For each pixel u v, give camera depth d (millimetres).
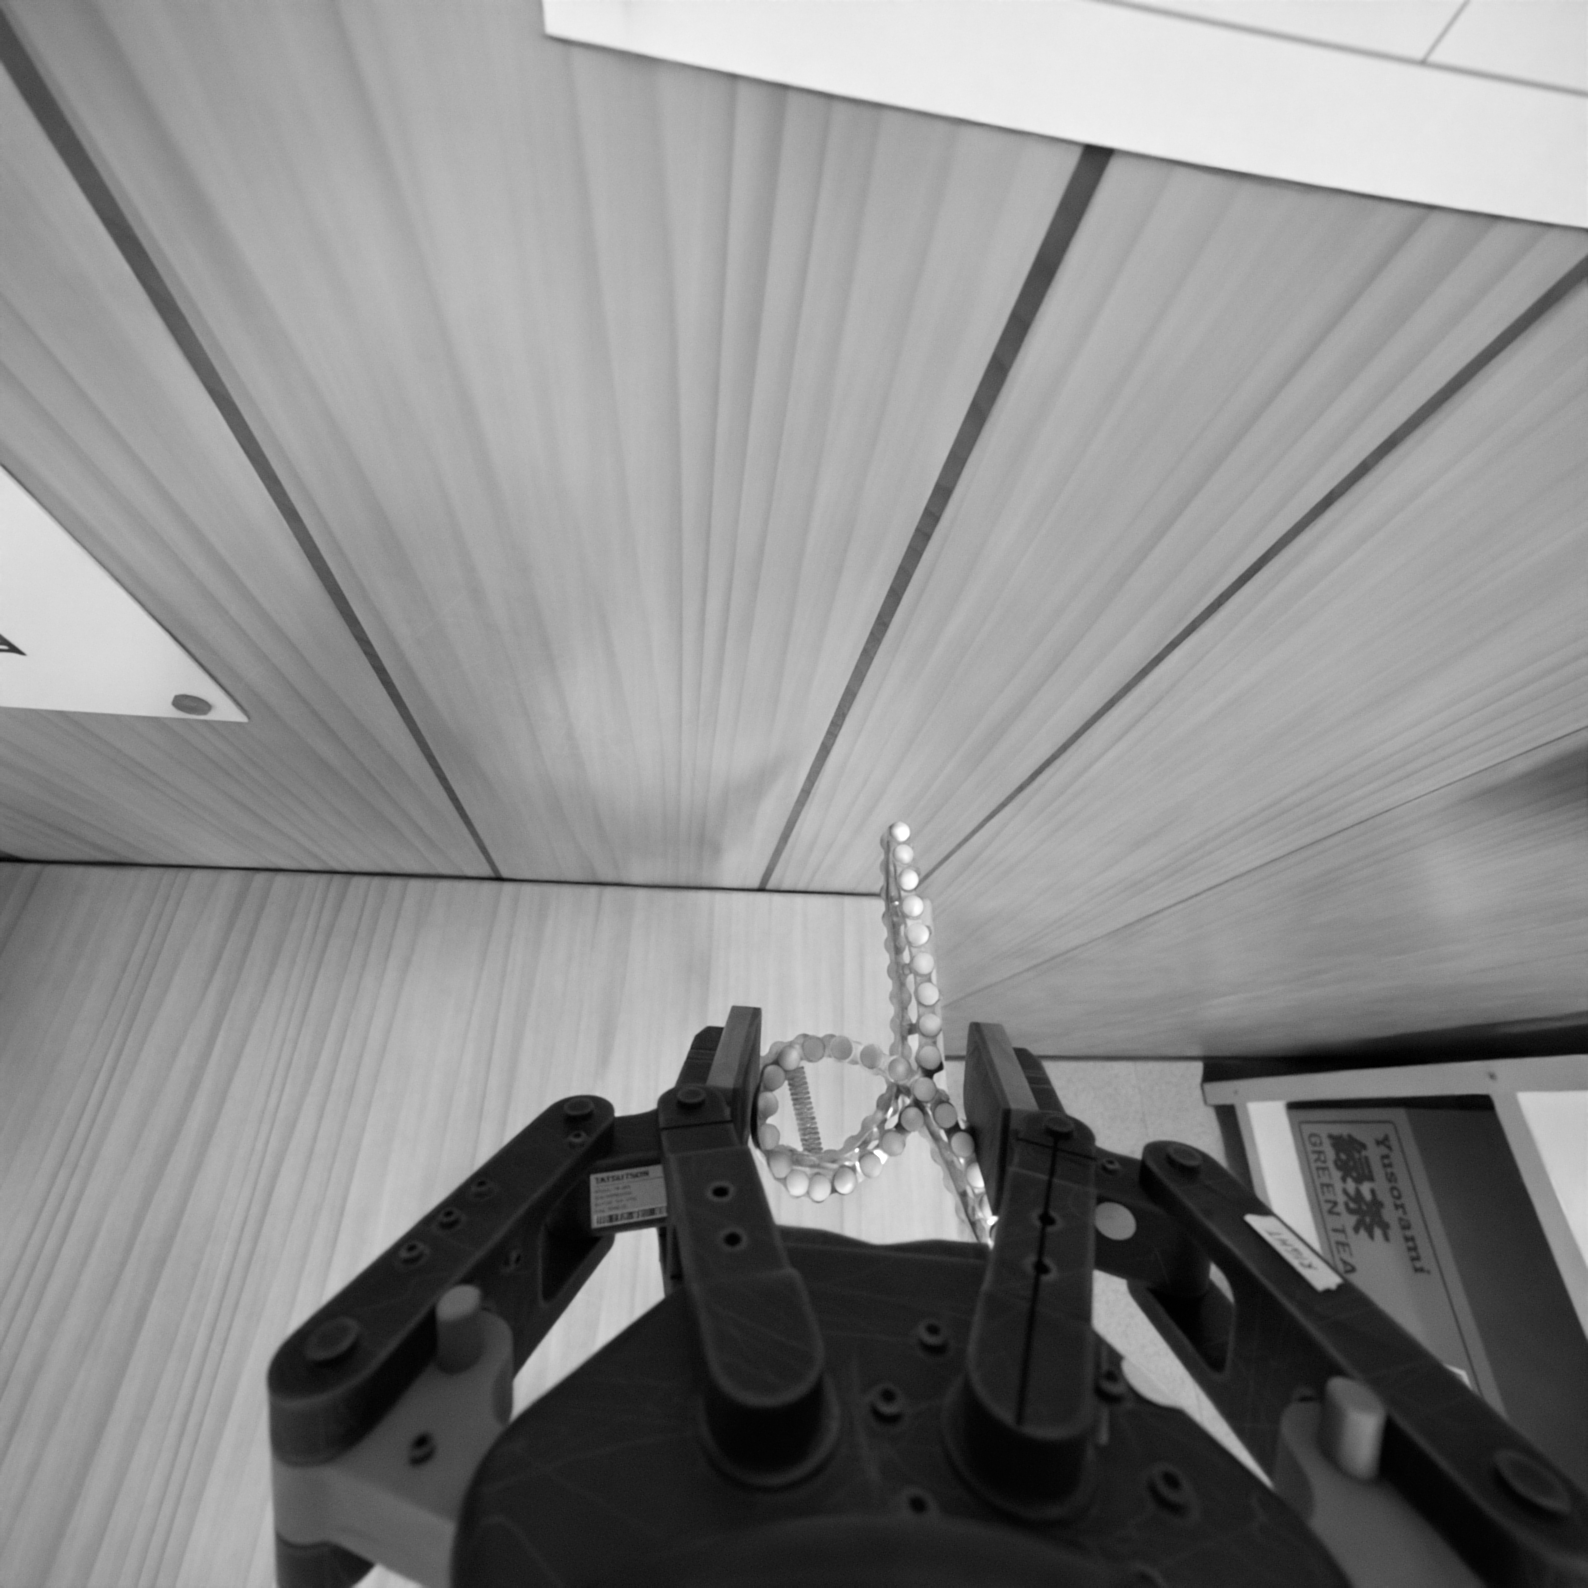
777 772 261
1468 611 182
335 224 102
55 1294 277
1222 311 114
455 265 107
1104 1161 128
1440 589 174
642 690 212
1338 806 292
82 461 138
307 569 165
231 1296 284
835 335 117
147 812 288
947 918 440
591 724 229
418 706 219
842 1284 97
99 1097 302
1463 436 136
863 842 325
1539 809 295
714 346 119
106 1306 278
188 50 87
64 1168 292
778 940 372
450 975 341
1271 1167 1197
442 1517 76
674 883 375
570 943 355
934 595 176
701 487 145
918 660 200
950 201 100
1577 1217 809
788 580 170
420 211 101
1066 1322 83
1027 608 180
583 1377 83
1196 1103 1321
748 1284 86
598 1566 67
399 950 342
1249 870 367
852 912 384
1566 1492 75
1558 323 117
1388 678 208
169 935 329
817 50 85
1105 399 128
